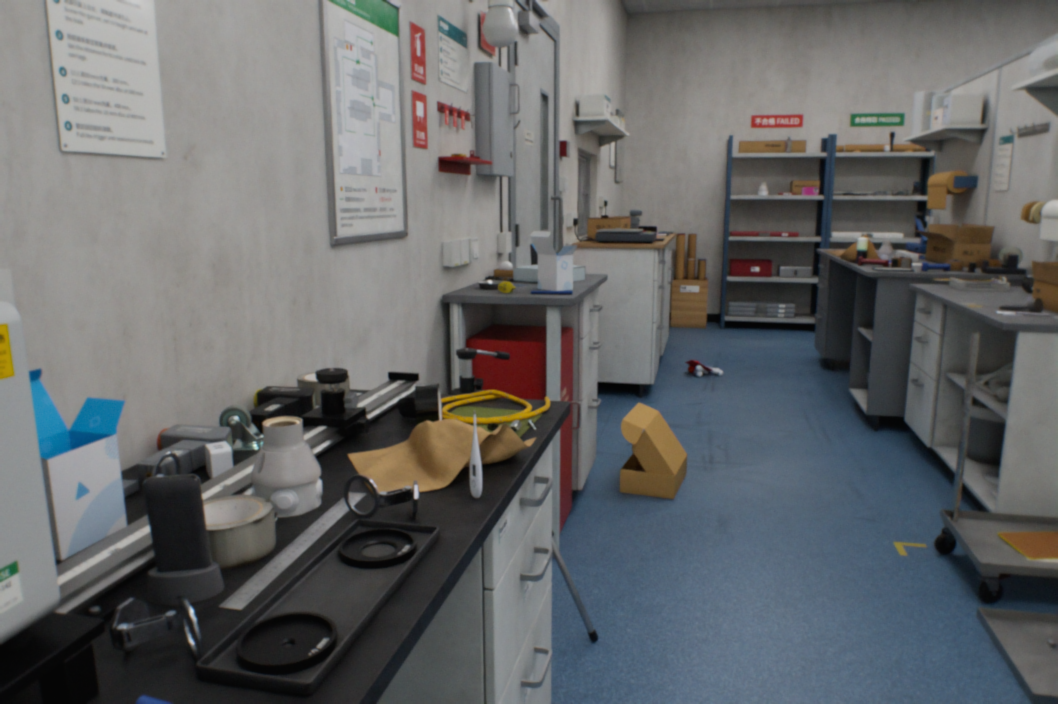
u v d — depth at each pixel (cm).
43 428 92.2
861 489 324.2
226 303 140.1
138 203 117.0
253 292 148.4
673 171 757.4
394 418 144.0
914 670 197.8
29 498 57.7
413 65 221.1
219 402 139.3
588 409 308.4
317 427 127.8
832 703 185.0
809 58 710.8
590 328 304.3
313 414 129.8
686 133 747.8
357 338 194.1
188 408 130.8
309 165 167.0
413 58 220.9
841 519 293.6
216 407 138.5
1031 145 384.4
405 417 144.7
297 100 160.8
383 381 211.1
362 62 188.4
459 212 268.9
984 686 190.7
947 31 681.4
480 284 266.7
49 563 59.8
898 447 379.6
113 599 77.9
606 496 317.5
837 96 711.8
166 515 76.0
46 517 59.3
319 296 174.0
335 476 113.5
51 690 60.0
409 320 227.8
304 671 65.6
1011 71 413.7
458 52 259.3
